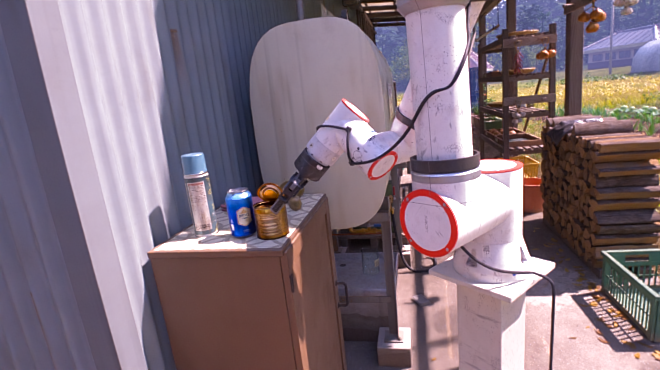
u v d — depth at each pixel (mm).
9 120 770
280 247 900
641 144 1905
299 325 956
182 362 1034
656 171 1926
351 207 1461
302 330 977
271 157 1473
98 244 826
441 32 566
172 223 1107
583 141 2144
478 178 617
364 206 1451
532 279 718
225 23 1510
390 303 1637
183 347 1021
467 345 819
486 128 4823
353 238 2846
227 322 973
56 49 749
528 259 739
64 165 761
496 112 3637
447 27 565
